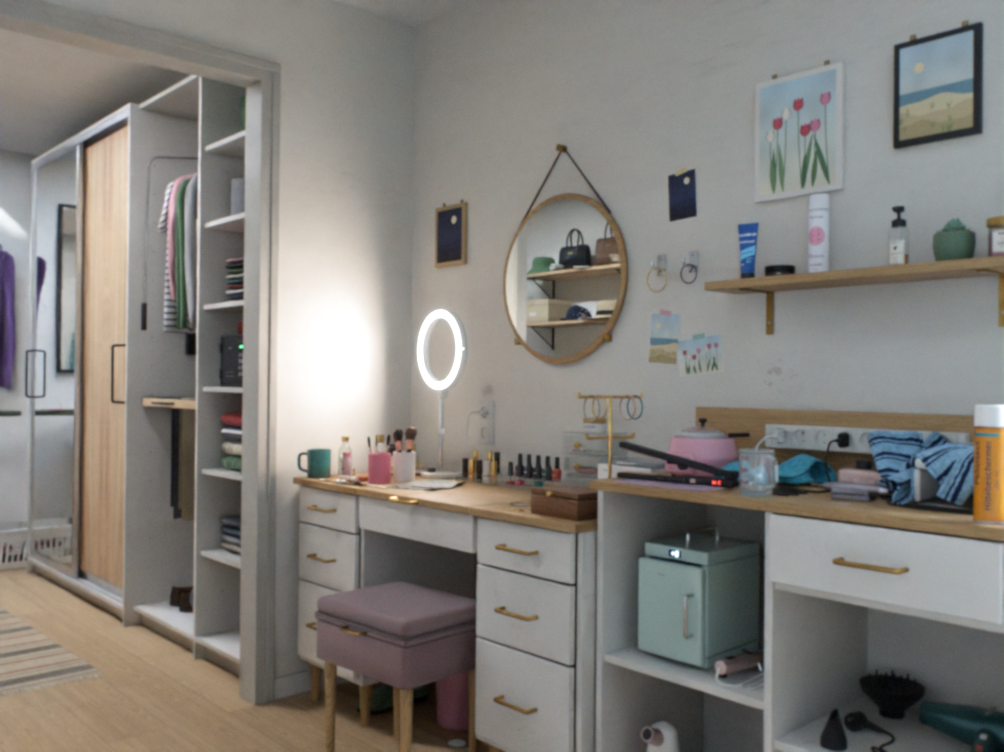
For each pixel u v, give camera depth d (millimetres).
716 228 2476
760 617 2363
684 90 2560
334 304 3260
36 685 3212
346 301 3294
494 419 3129
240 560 3371
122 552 4143
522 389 3033
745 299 2407
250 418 3092
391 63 3425
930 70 2042
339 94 3272
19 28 2627
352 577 2836
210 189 3578
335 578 2909
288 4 3134
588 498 2197
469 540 2427
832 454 2160
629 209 2702
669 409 2586
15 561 5183
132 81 4168
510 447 3073
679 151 2570
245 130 3315
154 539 4074
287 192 3132
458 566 3087
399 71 3450
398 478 2980
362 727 2862
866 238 2164
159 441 4088
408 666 2330
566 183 2894
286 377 3131
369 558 2844
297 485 3161
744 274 2311
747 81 2409
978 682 1923
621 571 2204
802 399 2282
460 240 3254
